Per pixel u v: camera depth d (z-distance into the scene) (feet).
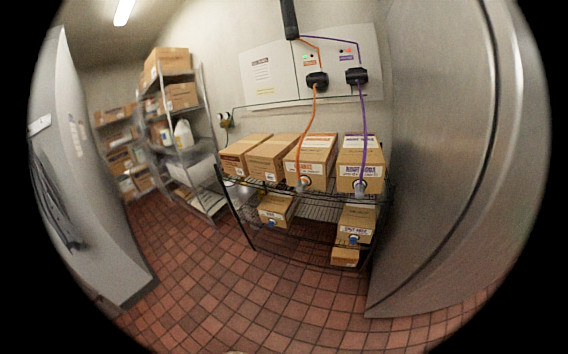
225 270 2.996
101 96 4.325
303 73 3.036
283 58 3.099
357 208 2.411
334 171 3.516
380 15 2.044
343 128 3.115
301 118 3.447
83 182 1.208
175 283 2.130
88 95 3.407
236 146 3.018
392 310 0.762
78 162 1.248
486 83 0.284
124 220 3.469
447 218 0.553
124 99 5.928
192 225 4.747
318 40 2.679
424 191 1.028
